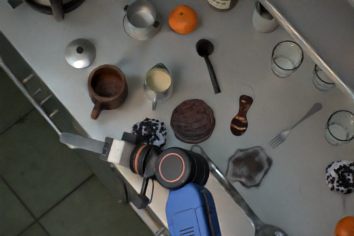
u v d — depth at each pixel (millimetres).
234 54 2138
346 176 2059
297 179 2067
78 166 2931
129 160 1793
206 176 1767
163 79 2079
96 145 1821
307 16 1591
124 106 2097
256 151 2080
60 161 2933
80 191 2911
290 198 2055
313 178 2069
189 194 1710
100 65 2018
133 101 2101
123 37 2140
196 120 2079
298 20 1588
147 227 2889
